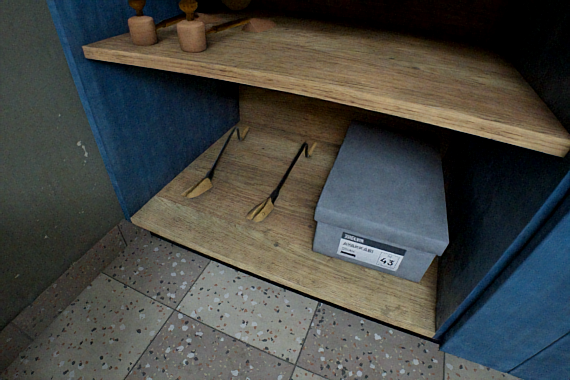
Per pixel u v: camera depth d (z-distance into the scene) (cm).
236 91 88.5
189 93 68.2
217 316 56.2
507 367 40.2
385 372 49.3
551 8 34.8
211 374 48.0
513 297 32.4
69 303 55.3
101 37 43.3
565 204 25.2
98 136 48.9
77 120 48.0
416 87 31.9
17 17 35.2
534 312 32.4
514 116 27.8
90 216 56.1
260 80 33.5
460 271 43.1
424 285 51.9
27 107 39.9
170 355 50.0
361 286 51.4
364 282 52.1
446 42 52.7
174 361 49.2
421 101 28.8
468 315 38.1
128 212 60.5
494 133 27.0
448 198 61.5
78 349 49.4
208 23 53.7
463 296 39.1
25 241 44.8
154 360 49.1
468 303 38.5
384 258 51.4
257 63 35.3
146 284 60.5
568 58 28.6
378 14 63.5
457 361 50.7
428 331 45.4
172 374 47.6
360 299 49.5
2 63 35.3
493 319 35.7
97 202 56.9
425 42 51.0
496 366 41.0
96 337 51.3
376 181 55.0
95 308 55.6
